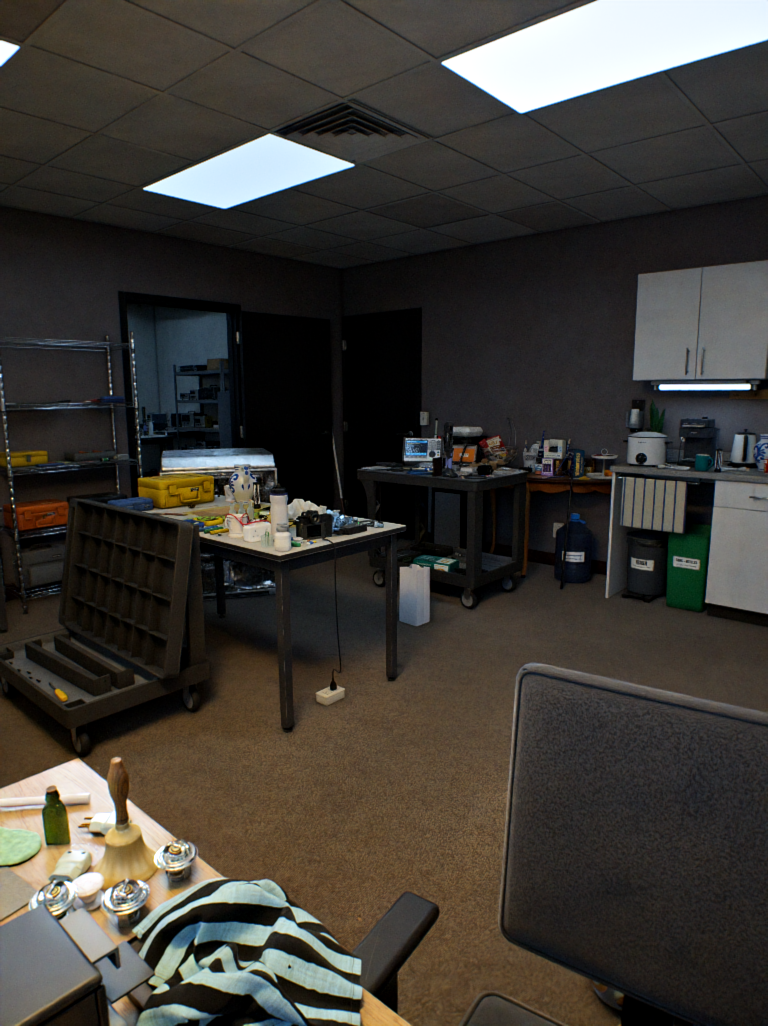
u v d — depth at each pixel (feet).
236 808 7.060
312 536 8.900
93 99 8.683
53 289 14.349
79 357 14.964
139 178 11.958
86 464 14.102
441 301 18.424
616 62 7.743
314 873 6.076
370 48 7.508
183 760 8.006
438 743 8.401
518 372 17.136
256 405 18.571
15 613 13.501
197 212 14.276
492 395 17.754
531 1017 3.023
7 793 3.276
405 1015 4.623
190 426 31.203
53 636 10.291
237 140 10.238
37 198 13.002
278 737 8.564
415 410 19.558
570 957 2.926
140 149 10.537
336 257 19.140
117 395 15.758
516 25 7.016
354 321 20.697
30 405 14.280
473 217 14.870
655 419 14.500
